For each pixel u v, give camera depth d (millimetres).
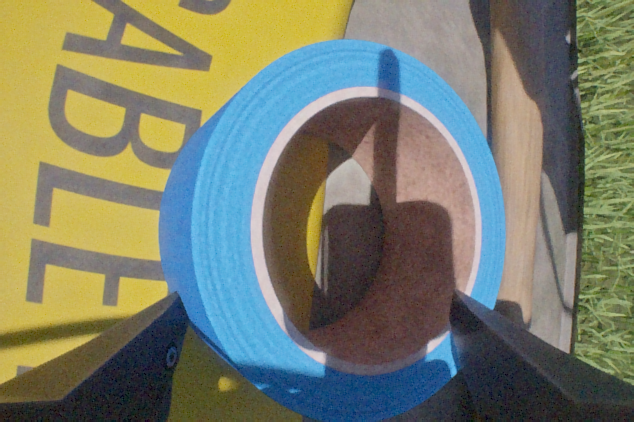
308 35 165
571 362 81
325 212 168
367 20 183
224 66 147
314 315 163
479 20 244
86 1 124
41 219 116
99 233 124
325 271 166
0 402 56
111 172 127
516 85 200
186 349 136
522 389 85
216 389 140
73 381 73
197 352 138
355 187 175
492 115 210
